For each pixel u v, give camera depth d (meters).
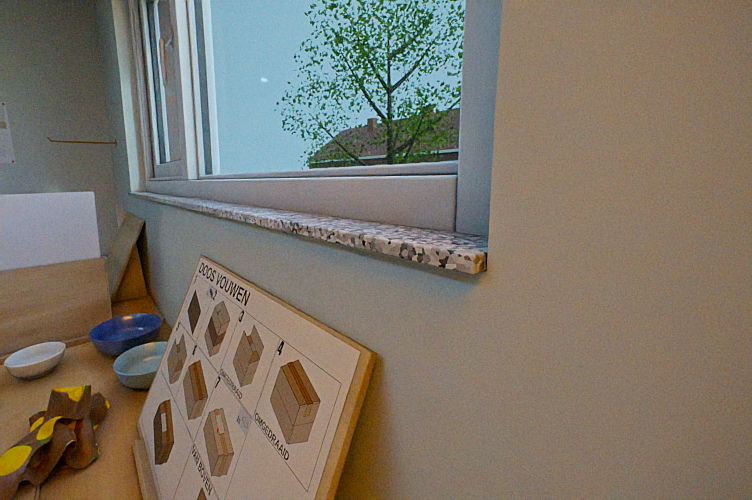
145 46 1.306
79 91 1.864
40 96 1.777
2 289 0.843
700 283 0.131
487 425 0.205
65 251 0.905
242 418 0.364
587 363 0.161
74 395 0.599
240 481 0.333
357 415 0.264
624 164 0.144
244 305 0.441
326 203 0.405
